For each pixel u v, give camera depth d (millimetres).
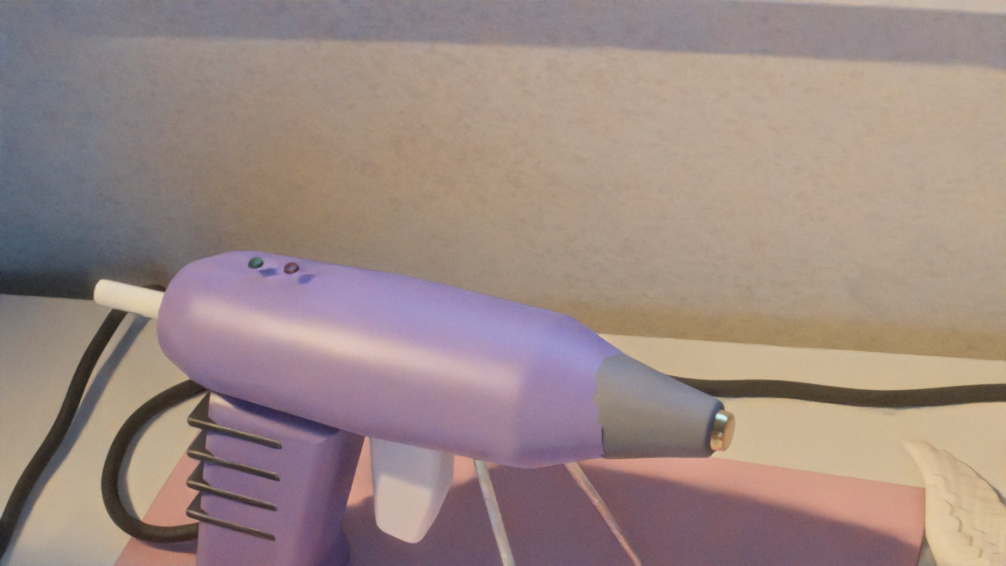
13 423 581
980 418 563
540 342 426
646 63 571
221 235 641
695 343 596
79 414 583
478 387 423
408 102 594
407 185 615
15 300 630
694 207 602
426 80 587
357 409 434
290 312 440
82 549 537
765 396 575
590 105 584
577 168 600
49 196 642
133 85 606
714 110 578
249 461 474
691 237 610
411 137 602
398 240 630
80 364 587
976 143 570
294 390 439
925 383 576
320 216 629
